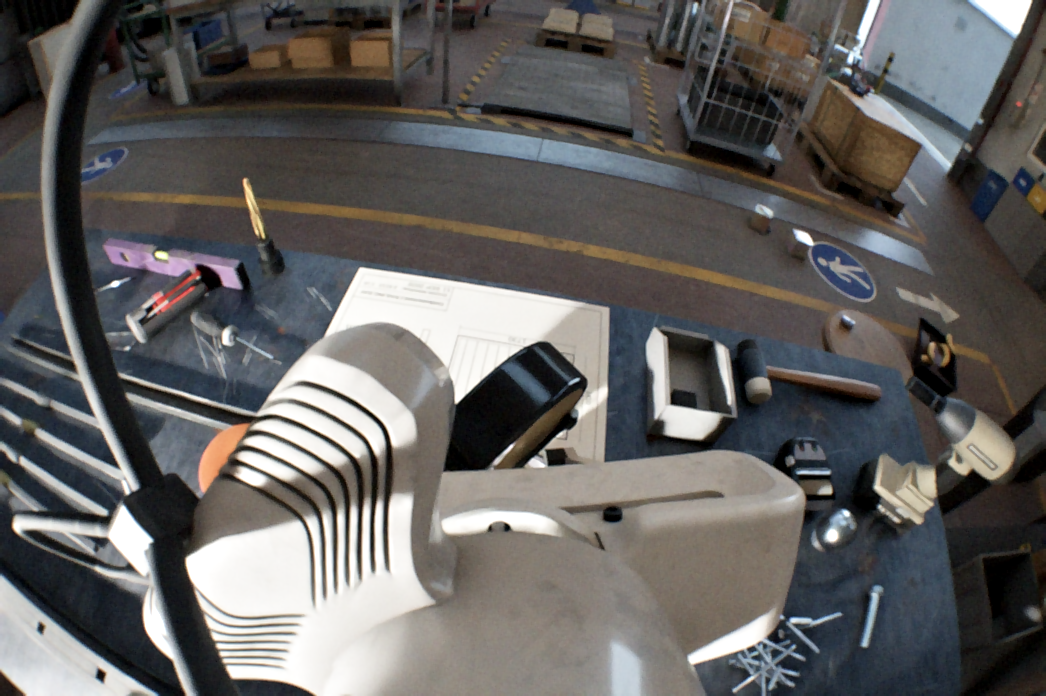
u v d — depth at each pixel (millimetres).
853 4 6654
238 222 2012
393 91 3073
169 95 3155
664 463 171
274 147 2482
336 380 62
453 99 3004
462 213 2158
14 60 3265
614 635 61
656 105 3372
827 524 497
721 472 156
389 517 66
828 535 489
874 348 1048
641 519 110
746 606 113
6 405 495
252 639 67
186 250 763
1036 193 2617
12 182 2302
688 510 111
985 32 4702
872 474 562
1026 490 1438
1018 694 807
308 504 64
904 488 507
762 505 111
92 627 351
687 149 2857
